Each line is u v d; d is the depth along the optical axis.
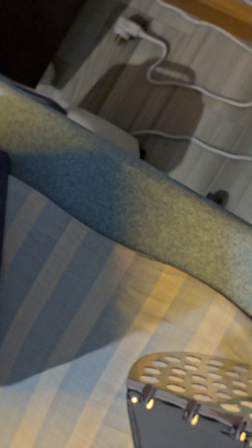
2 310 0.458
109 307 0.426
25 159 0.469
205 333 0.399
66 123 0.463
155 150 1.413
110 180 0.441
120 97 1.464
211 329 0.398
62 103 1.239
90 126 1.220
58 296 0.442
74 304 0.437
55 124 0.465
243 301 0.395
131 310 0.420
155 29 1.454
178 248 0.416
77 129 0.459
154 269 0.417
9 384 0.448
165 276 0.414
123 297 0.423
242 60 1.365
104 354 0.424
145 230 0.426
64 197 0.453
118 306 0.424
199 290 0.404
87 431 0.421
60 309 0.441
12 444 0.441
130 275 0.423
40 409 0.436
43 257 0.450
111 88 1.476
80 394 0.427
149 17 1.464
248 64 1.359
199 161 1.371
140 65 1.456
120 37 1.485
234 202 1.330
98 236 0.436
